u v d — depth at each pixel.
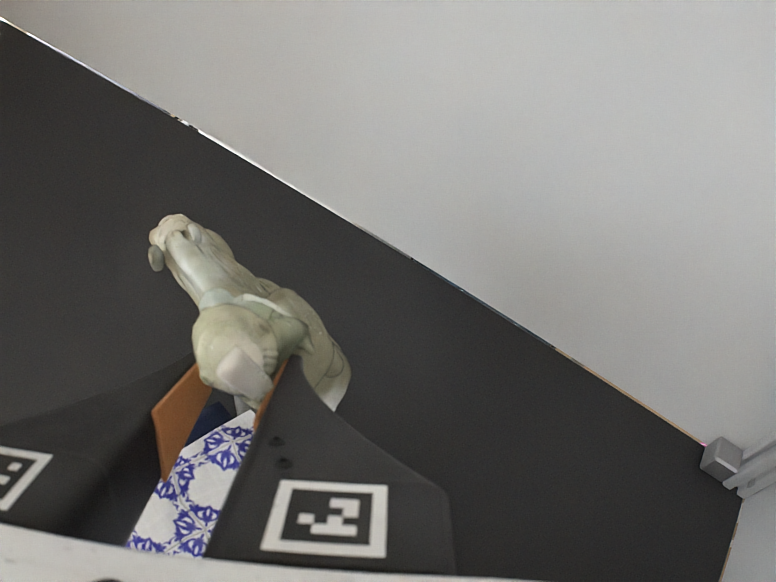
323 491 0.099
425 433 0.320
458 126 0.300
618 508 0.312
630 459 0.331
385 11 0.277
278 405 0.133
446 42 0.271
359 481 0.102
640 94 0.235
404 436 0.317
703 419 0.332
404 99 0.308
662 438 0.342
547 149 0.280
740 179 0.232
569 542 0.297
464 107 0.291
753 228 0.242
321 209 0.398
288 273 0.364
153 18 0.367
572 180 0.284
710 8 0.194
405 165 0.338
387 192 0.360
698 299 0.284
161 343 0.322
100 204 0.369
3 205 0.355
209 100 0.393
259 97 0.365
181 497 0.223
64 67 0.443
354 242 0.386
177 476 0.227
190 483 0.227
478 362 0.351
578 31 0.232
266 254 0.369
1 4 0.460
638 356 0.332
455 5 0.255
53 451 0.104
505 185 0.309
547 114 0.268
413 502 0.097
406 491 0.100
